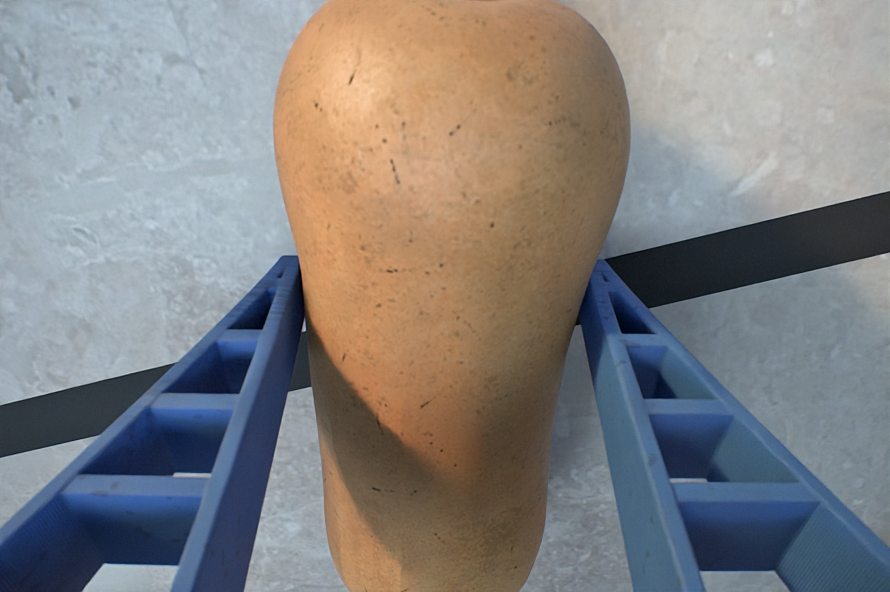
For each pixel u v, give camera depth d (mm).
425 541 124
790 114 139
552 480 176
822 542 83
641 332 113
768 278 153
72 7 132
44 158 144
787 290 154
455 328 102
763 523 85
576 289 108
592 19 132
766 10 131
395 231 92
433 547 124
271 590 193
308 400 167
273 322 110
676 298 155
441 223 90
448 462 115
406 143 86
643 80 136
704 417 95
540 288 101
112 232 151
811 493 83
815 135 140
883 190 145
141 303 158
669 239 150
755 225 148
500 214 90
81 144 143
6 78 138
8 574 77
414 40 85
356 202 91
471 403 109
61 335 161
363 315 104
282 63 136
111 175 146
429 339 103
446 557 125
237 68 136
